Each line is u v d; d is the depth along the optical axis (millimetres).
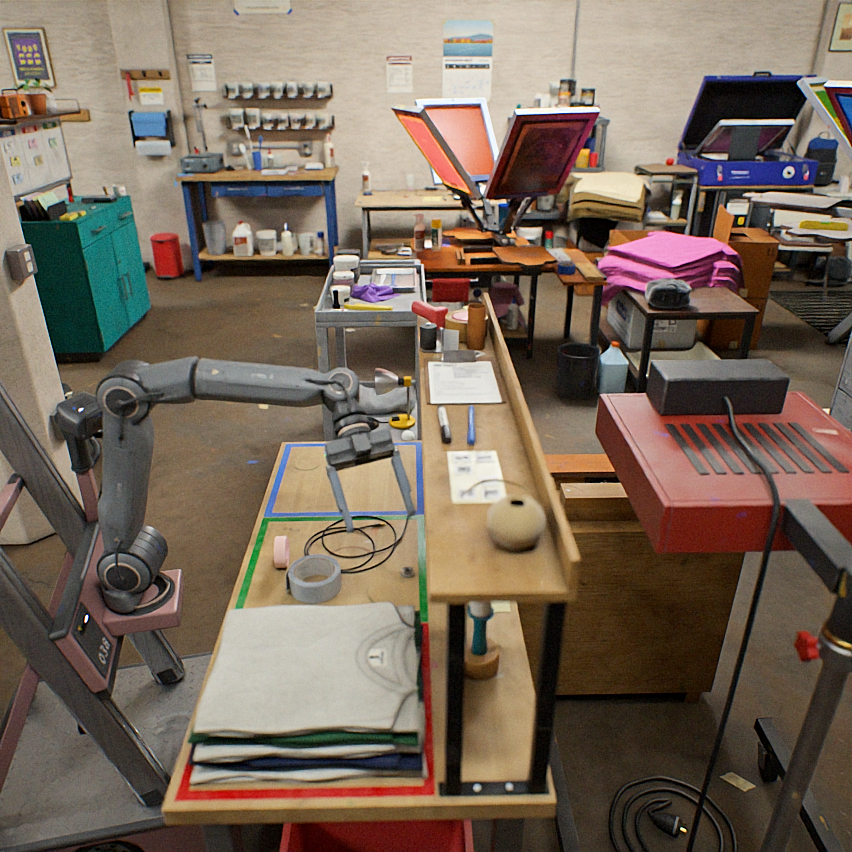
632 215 5489
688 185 6177
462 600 925
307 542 1682
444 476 1177
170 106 6115
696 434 1436
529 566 966
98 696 1525
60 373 4538
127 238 5064
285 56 6104
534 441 1177
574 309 5645
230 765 1125
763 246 4531
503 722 1227
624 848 1788
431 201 5759
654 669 2123
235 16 5963
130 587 1581
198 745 1126
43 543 2935
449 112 4907
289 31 6020
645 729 2105
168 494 3262
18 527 2879
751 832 1823
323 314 2933
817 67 6156
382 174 6554
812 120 6260
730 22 6050
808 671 2301
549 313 5559
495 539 1021
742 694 2219
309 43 6063
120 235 4942
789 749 2042
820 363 4620
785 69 6221
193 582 2710
